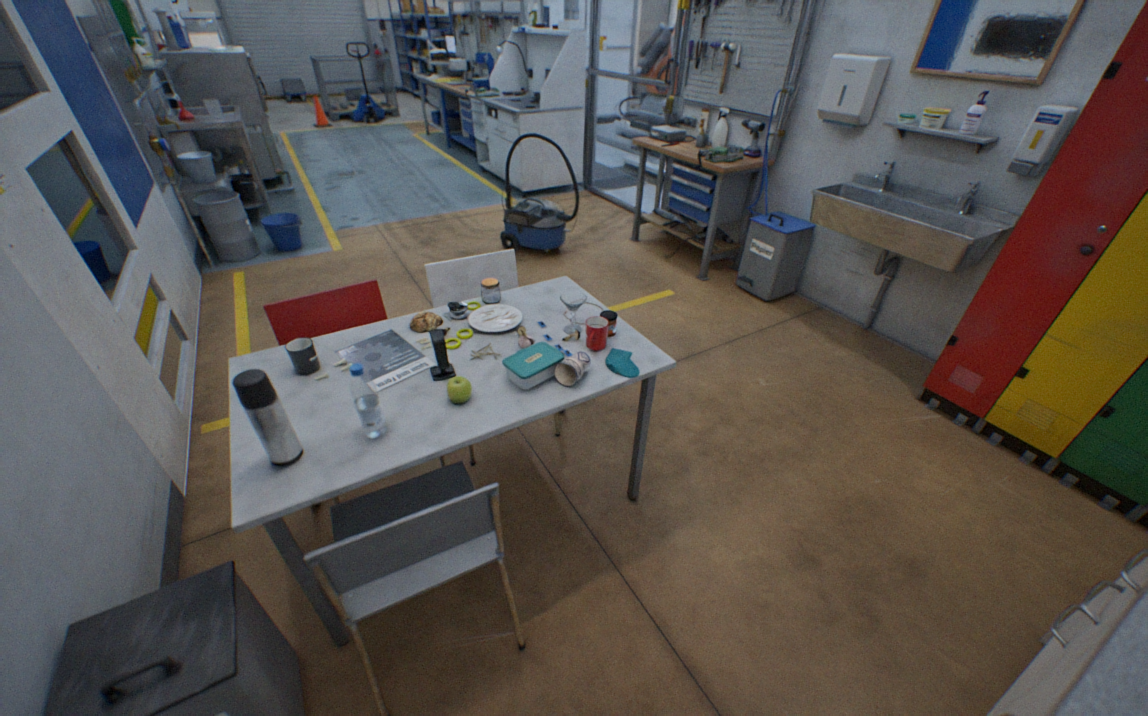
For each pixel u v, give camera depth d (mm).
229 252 3847
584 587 1735
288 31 10283
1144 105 1644
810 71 3068
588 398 1473
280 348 1635
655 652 1562
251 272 3744
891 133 2774
